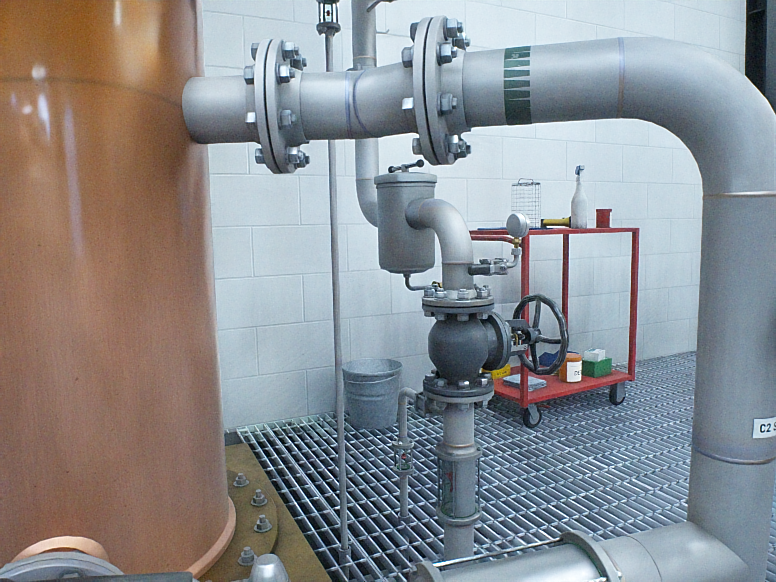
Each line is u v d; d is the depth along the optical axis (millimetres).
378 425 2494
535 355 1488
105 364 790
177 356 887
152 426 849
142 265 823
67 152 738
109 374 794
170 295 870
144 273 827
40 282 734
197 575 920
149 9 812
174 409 884
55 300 745
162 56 839
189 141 909
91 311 772
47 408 751
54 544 763
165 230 857
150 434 846
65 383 759
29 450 746
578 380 2608
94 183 763
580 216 2522
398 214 1507
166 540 876
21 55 699
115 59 772
